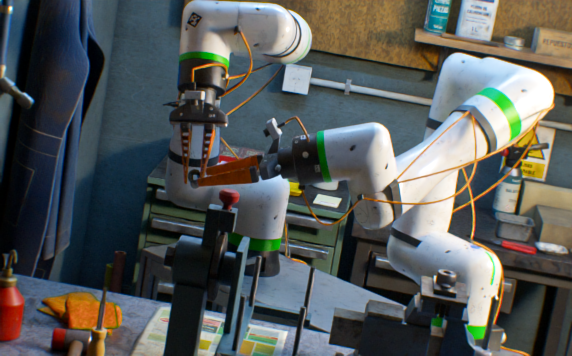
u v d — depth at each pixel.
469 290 2.990
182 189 3.388
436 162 2.832
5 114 3.185
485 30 4.061
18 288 2.875
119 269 4.290
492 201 4.311
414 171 2.803
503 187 4.167
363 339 2.694
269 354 2.744
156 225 3.921
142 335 2.722
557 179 4.278
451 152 2.850
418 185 2.803
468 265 2.988
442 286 2.666
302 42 3.105
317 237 3.922
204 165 2.779
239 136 4.336
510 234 3.981
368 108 4.282
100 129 4.366
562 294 4.289
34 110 3.215
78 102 3.321
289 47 2.916
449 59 3.115
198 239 2.227
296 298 3.293
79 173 4.162
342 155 2.695
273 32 2.805
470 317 3.004
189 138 2.796
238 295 2.244
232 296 2.195
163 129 4.353
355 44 4.203
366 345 2.696
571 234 3.991
